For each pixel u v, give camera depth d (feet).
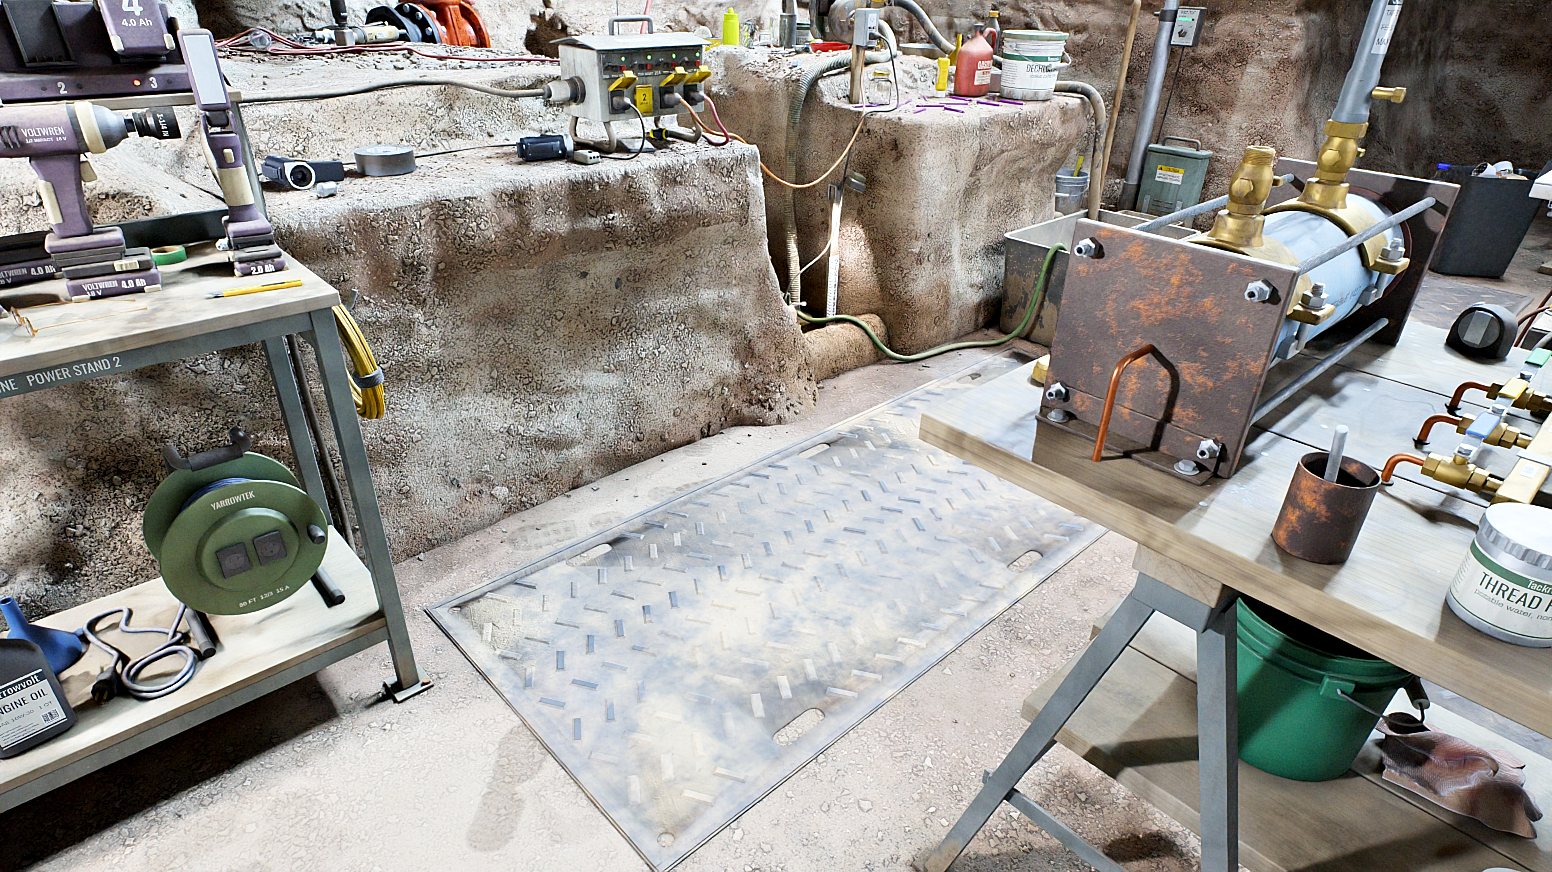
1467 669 2.311
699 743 5.522
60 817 4.980
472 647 6.249
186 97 4.597
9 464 5.473
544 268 7.332
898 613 6.682
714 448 8.896
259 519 5.186
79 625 5.421
